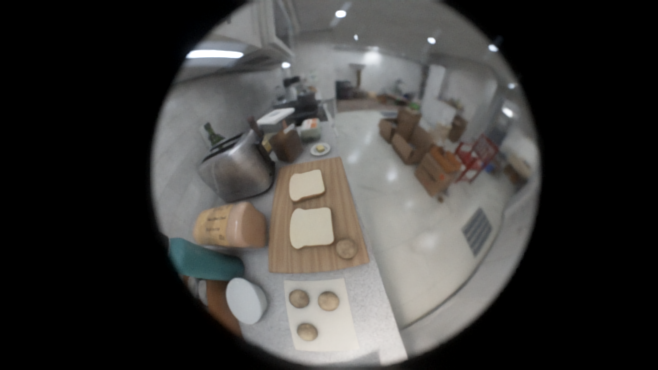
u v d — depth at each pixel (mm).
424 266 758
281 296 148
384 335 84
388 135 2018
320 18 841
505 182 1265
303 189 322
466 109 1769
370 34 1591
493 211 929
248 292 113
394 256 881
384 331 92
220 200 308
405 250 906
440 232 964
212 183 217
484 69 758
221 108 347
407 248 916
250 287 122
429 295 537
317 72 2133
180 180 138
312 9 560
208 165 183
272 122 290
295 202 300
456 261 690
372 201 1307
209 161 188
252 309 86
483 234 768
